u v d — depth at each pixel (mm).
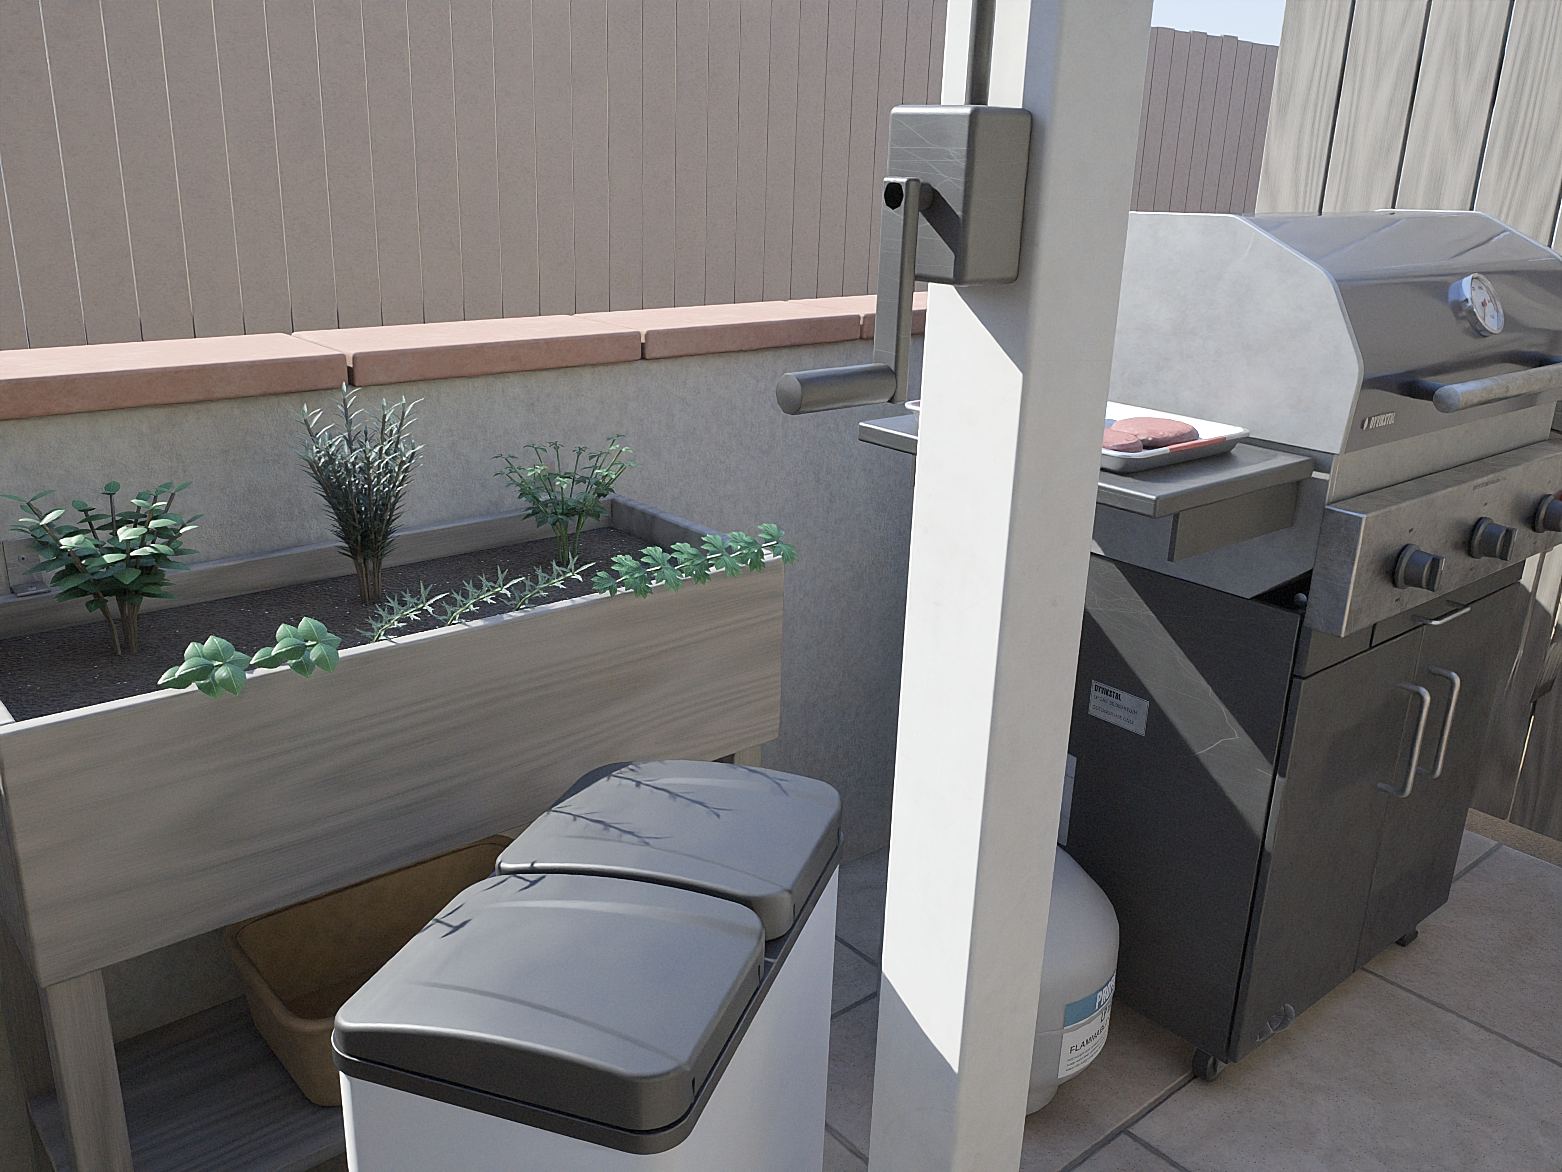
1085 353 830
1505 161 2230
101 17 3468
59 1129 1332
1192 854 1689
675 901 974
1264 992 1696
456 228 4257
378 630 1331
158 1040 1466
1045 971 1575
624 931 942
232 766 1121
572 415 1680
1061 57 742
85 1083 1135
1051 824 955
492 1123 846
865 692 2207
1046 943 1588
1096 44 758
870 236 5462
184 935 1134
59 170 3483
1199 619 1615
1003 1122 1027
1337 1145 1675
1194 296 1518
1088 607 1742
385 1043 852
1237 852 1636
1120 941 1808
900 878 977
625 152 4592
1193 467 1379
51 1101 1369
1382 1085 1787
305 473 1470
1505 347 1630
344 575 1496
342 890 1559
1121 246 825
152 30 3538
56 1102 1368
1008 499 828
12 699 1144
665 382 1763
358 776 1204
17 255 3472
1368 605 1484
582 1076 807
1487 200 2263
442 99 4112
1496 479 1634
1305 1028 1899
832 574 2077
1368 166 2405
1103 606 1723
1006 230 765
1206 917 1691
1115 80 778
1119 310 1599
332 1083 1356
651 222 4739
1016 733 894
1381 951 1949
